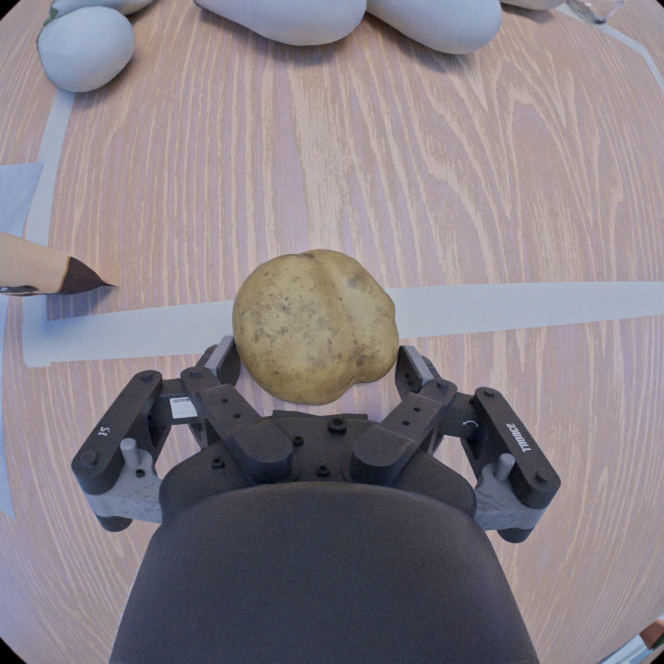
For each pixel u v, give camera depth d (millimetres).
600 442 212
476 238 204
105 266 191
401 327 201
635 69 216
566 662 220
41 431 188
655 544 222
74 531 190
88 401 191
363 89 199
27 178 184
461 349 204
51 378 189
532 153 206
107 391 192
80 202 189
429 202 202
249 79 194
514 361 206
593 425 211
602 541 215
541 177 206
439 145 202
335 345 143
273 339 134
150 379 112
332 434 98
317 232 198
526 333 206
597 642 223
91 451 71
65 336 189
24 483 187
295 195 197
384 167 200
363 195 199
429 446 109
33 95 181
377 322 153
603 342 210
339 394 162
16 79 178
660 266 215
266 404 198
